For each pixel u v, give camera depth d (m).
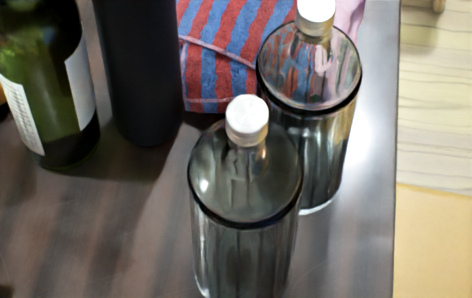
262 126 0.519
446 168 1.655
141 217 0.720
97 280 0.686
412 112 1.734
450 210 1.056
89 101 0.702
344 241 0.709
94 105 0.720
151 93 0.701
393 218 0.723
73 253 0.700
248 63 0.754
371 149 0.764
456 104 1.747
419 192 1.071
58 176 0.743
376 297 0.680
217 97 0.760
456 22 1.880
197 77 0.765
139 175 0.745
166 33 0.660
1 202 0.727
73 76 0.657
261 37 0.755
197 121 0.780
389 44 0.837
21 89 0.646
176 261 0.697
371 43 0.838
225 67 0.761
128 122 0.736
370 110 0.790
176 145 0.764
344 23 0.778
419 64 1.808
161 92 0.707
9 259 0.696
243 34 0.760
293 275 0.691
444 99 1.754
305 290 0.683
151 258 0.698
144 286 0.683
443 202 1.062
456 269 1.009
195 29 0.779
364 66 0.820
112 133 0.771
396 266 1.010
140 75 0.680
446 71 1.798
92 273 0.689
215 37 0.767
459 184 1.634
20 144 0.762
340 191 0.738
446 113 1.733
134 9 0.621
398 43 0.839
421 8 1.904
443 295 0.989
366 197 0.735
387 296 0.681
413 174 1.646
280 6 0.756
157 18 0.639
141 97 0.703
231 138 0.529
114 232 0.712
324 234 0.713
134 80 0.685
